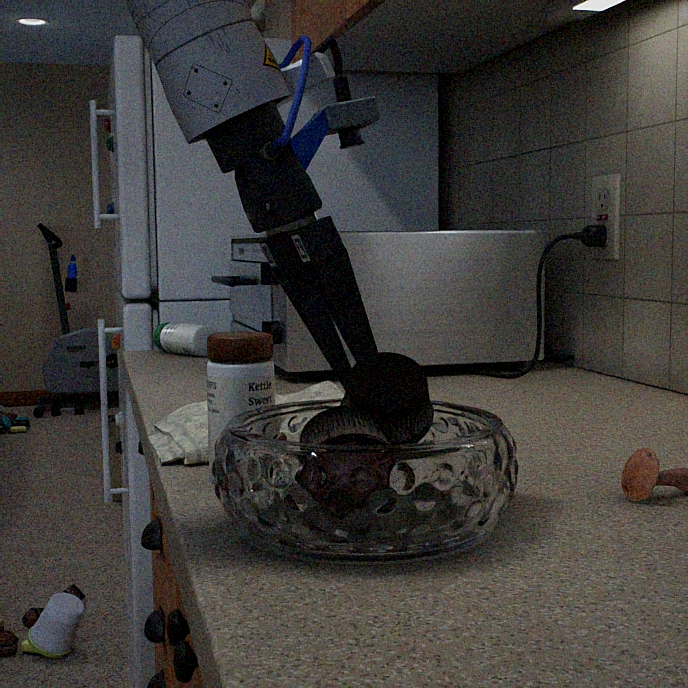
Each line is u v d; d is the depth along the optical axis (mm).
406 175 1826
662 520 634
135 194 1702
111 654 2603
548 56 1452
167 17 584
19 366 6664
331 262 587
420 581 525
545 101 1467
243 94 590
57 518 3911
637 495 673
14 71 6473
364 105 633
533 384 1243
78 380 6417
